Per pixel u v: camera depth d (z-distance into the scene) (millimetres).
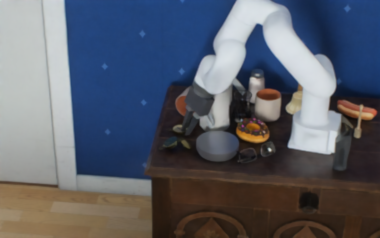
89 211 3137
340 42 2823
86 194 3224
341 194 2478
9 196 3204
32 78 3014
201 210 2564
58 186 3253
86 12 2856
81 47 2927
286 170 2492
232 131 2667
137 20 2853
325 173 2483
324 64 2444
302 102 2558
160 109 3028
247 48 2868
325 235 2568
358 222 2525
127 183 3199
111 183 3206
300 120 2580
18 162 3214
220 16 2816
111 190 3224
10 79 3025
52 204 3168
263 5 2378
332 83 2392
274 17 2348
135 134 3094
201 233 2603
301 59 2338
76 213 3125
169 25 2851
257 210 2538
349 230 2544
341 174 2480
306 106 2541
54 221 3083
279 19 2335
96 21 2870
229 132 2662
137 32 2876
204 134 2586
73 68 2974
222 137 2575
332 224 2544
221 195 2522
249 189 2501
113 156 3155
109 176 3205
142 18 2847
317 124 2557
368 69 2866
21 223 3070
